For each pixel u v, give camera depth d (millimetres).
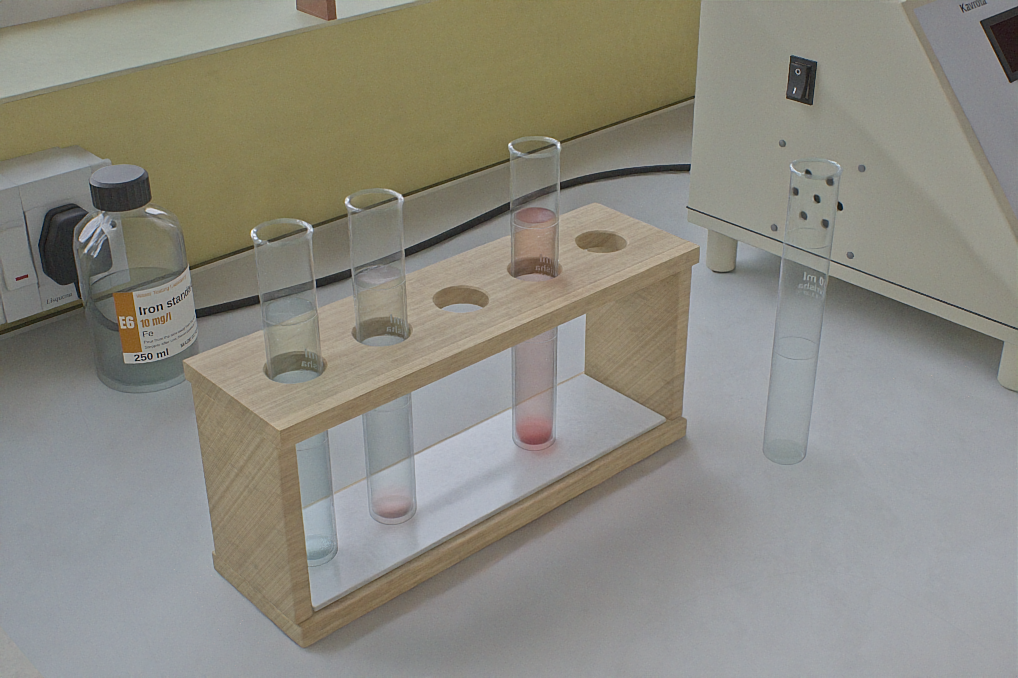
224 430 607
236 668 614
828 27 816
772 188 890
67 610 650
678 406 770
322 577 646
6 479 746
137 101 908
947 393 820
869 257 853
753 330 891
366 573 649
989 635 631
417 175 1104
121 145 912
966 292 810
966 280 807
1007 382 819
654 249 716
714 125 908
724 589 661
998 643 626
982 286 801
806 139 856
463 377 840
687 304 739
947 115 778
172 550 690
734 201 918
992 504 721
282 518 591
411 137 1085
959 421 793
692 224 1040
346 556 660
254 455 591
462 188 1105
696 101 912
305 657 621
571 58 1176
